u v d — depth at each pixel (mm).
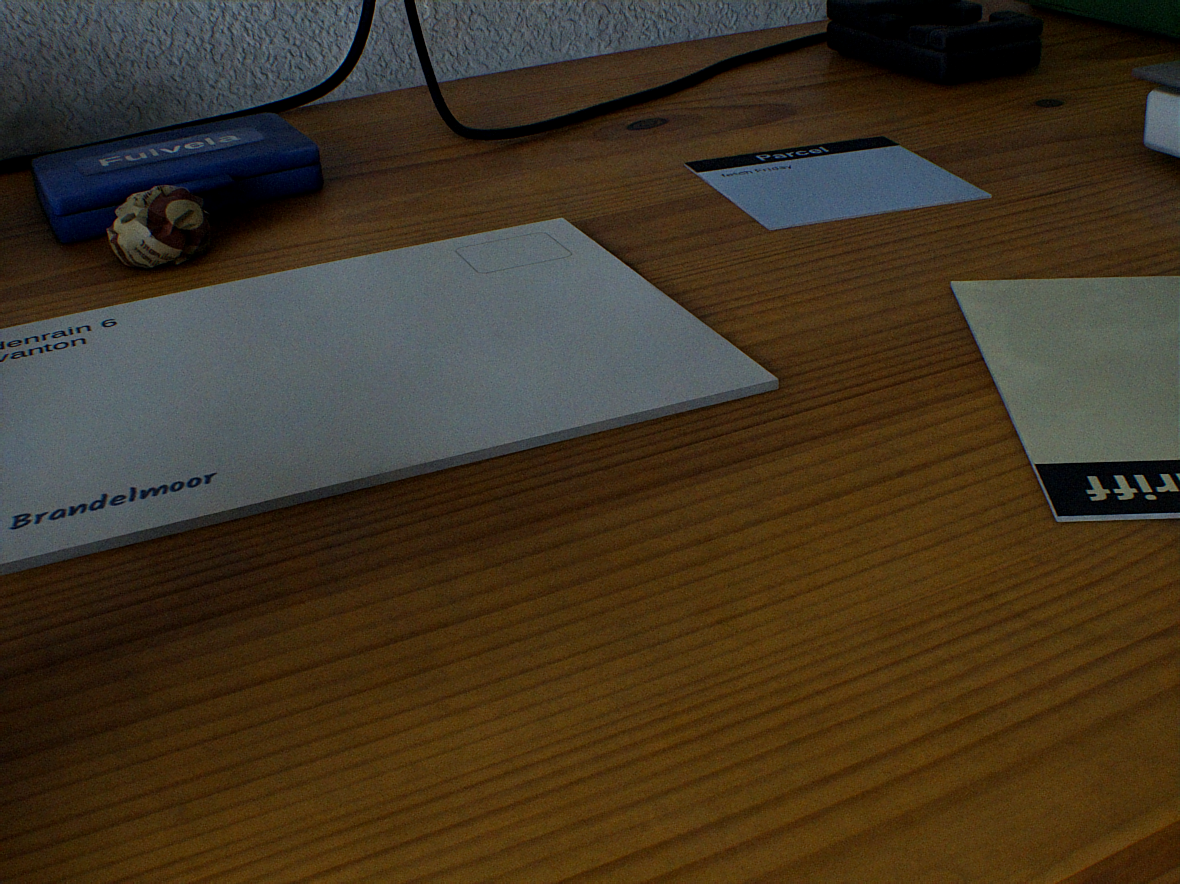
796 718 267
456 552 327
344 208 563
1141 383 380
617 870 235
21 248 548
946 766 252
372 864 239
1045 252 476
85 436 386
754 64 743
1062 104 645
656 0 813
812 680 277
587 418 378
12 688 289
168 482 360
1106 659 276
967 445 358
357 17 740
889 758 255
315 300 467
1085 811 239
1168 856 238
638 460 362
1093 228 495
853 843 237
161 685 287
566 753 262
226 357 429
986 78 694
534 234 511
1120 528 319
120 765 265
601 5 799
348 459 365
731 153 598
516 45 786
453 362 415
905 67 700
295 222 551
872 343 417
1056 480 337
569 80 734
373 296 467
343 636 300
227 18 710
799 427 373
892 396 386
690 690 277
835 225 511
